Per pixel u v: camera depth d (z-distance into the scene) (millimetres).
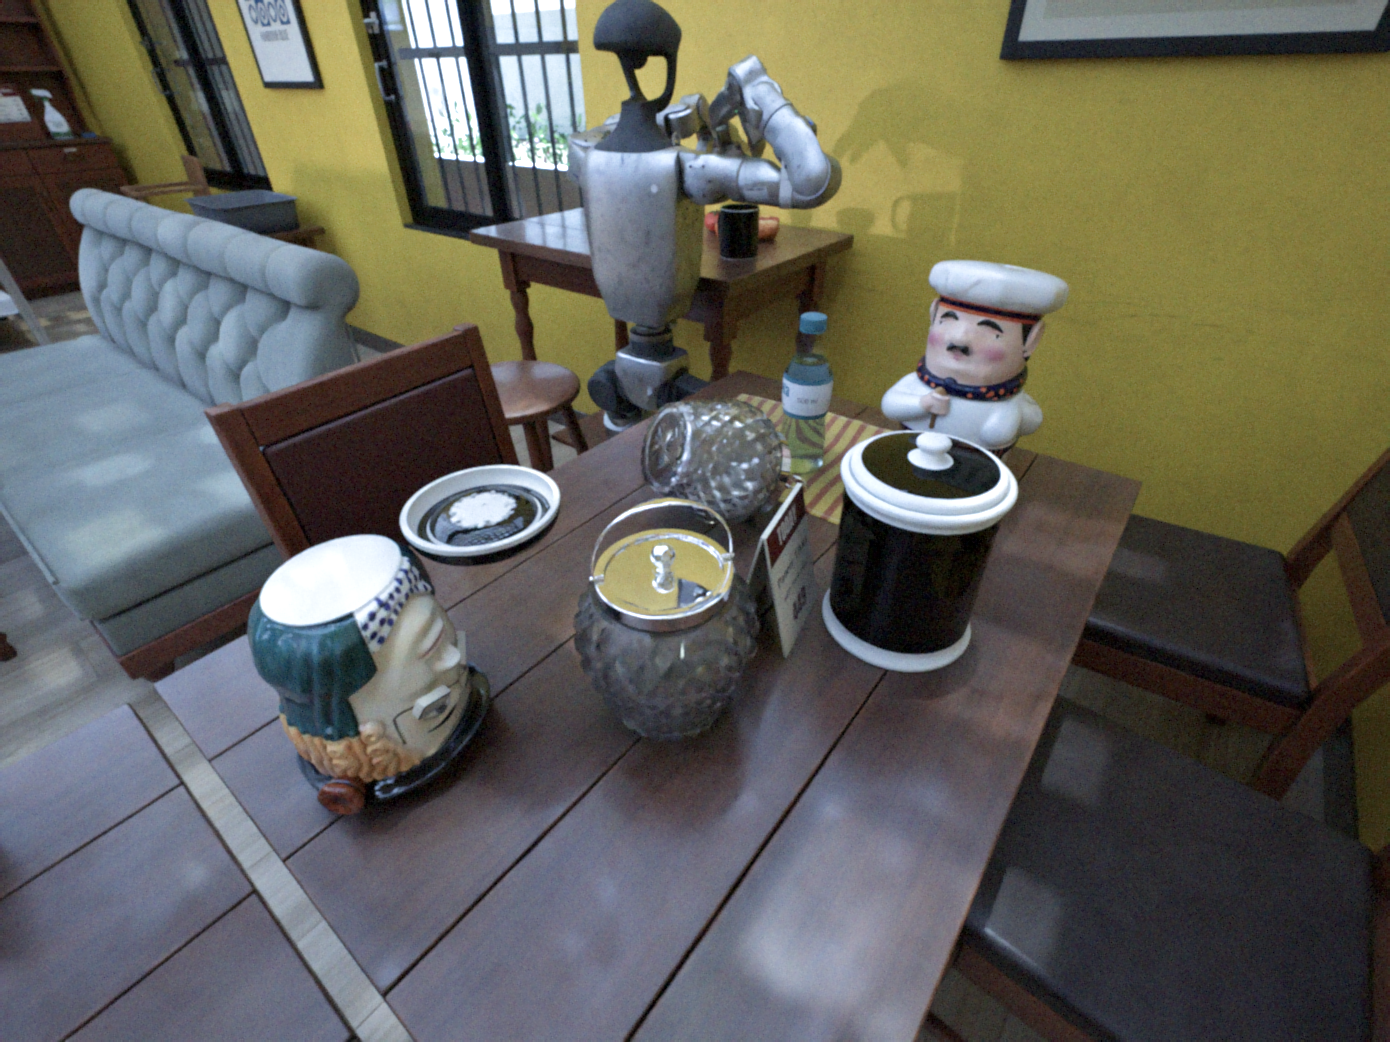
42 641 1712
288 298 1490
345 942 426
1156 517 1452
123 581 1349
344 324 1535
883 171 1474
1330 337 1141
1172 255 1224
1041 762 866
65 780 526
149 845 481
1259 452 1280
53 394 2024
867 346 1697
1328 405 1184
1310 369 1177
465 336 1077
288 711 461
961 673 608
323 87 2663
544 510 554
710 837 481
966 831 482
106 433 1782
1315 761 1377
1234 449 1304
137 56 3642
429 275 2826
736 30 1533
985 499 516
